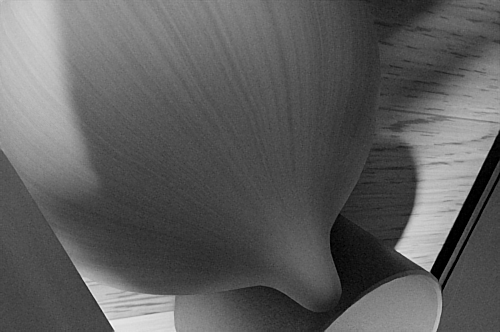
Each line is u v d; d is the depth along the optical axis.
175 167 0.108
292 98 0.110
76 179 0.109
